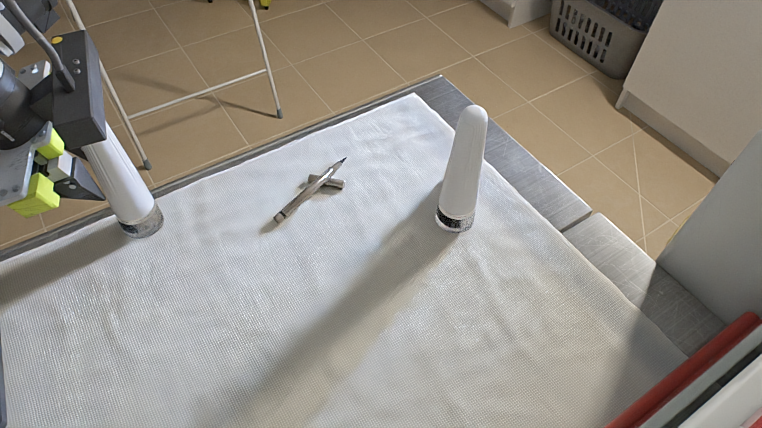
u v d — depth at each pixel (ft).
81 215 5.336
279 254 1.879
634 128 6.401
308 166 2.136
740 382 0.994
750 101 5.151
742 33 4.952
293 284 1.803
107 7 7.606
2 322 1.685
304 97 6.550
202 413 1.531
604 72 6.997
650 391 1.493
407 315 1.743
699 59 5.401
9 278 1.784
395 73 6.898
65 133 1.330
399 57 7.110
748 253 1.592
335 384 1.599
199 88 6.588
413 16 7.724
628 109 6.594
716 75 5.324
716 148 5.653
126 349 1.642
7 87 1.353
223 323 1.706
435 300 1.781
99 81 1.506
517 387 1.612
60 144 1.485
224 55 7.012
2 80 1.341
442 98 2.434
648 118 6.404
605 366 1.662
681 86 5.691
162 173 5.713
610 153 6.127
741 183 1.517
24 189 1.352
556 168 5.951
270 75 5.923
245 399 1.558
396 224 1.974
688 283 1.834
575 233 1.981
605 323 1.751
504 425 1.538
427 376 1.623
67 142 1.351
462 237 1.941
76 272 1.804
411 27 7.551
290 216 1.979
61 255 1.847
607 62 6.865
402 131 2.281
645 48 5.861
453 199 1.821
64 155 1.516
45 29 1.445
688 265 1.801
